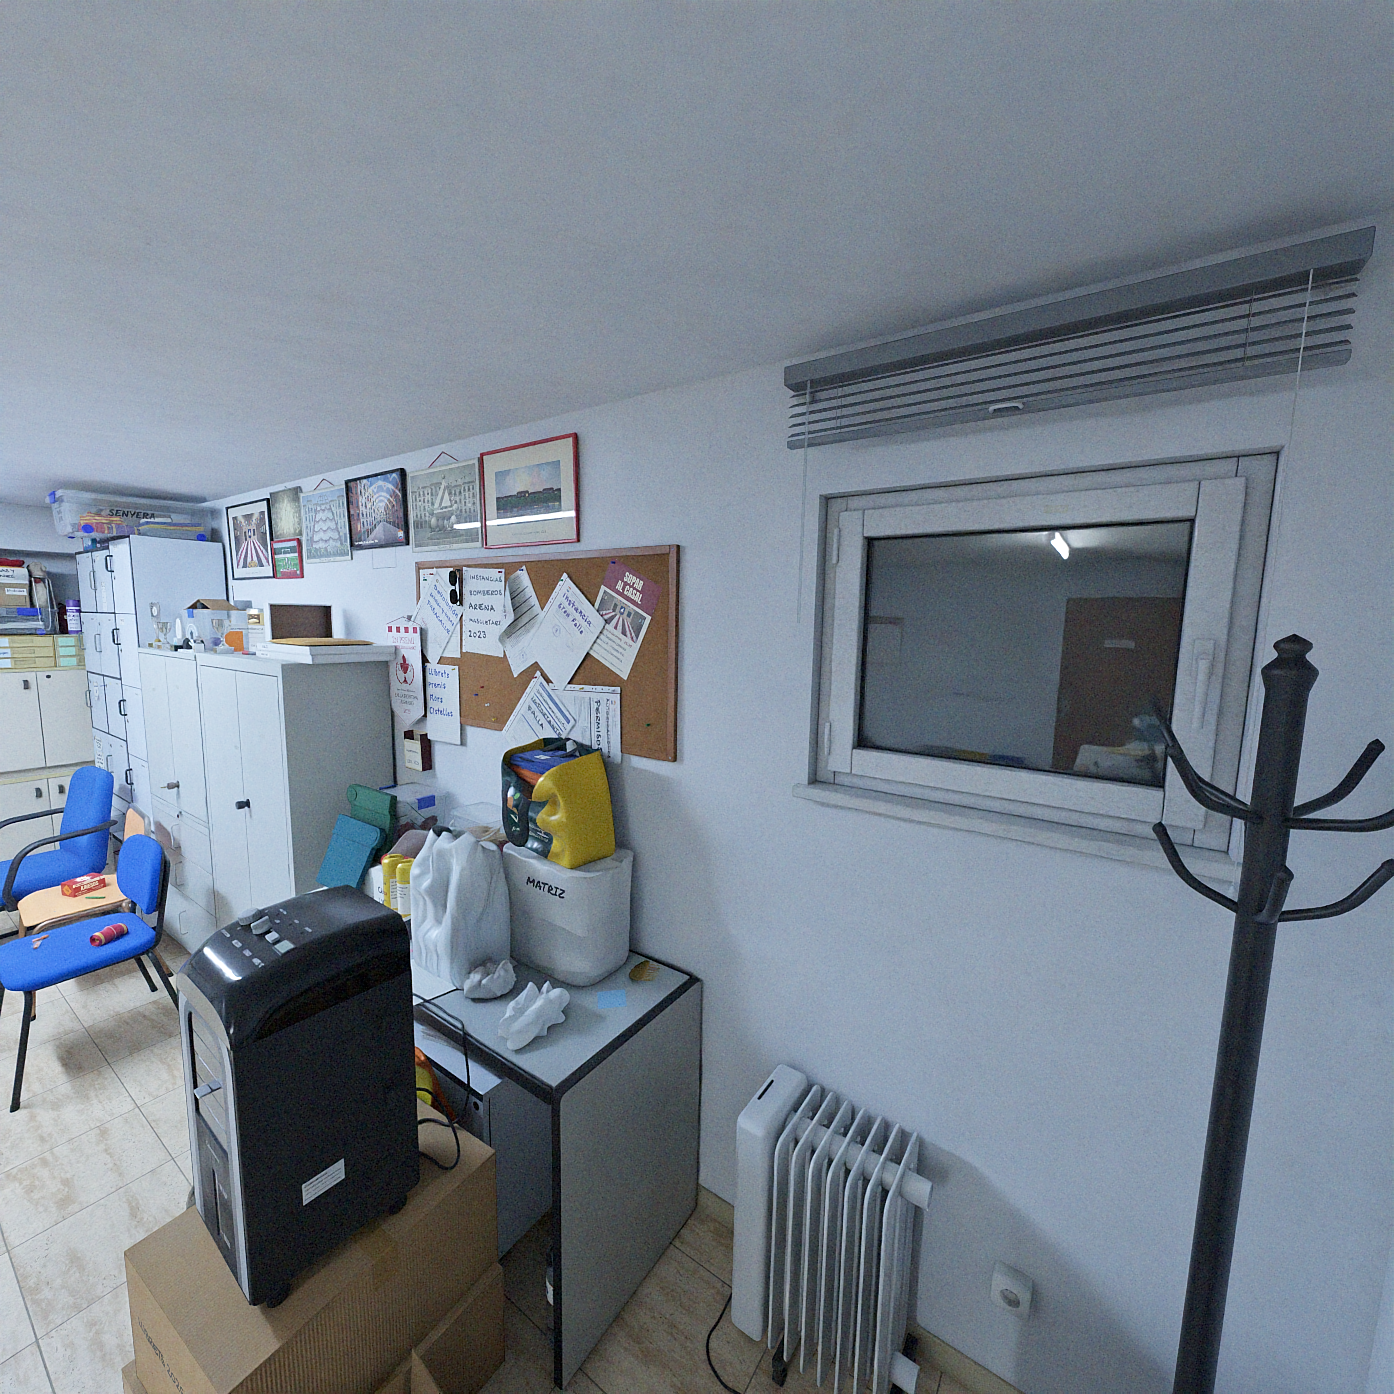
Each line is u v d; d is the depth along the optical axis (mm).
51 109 767
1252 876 866
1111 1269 1239
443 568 2280
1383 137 774
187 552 3289
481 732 2261
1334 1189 1038
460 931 1646
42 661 3784
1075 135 780
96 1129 2089
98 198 932
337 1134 1130
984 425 1236
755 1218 1407
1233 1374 1140
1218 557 1069
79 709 3929
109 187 907
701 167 846
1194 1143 1143
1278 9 617
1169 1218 1175
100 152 838
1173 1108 1156
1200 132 771
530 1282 1633
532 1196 1720
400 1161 1237
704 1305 1586
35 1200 1835
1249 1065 884
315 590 2888
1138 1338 1223
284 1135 1057
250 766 2452
